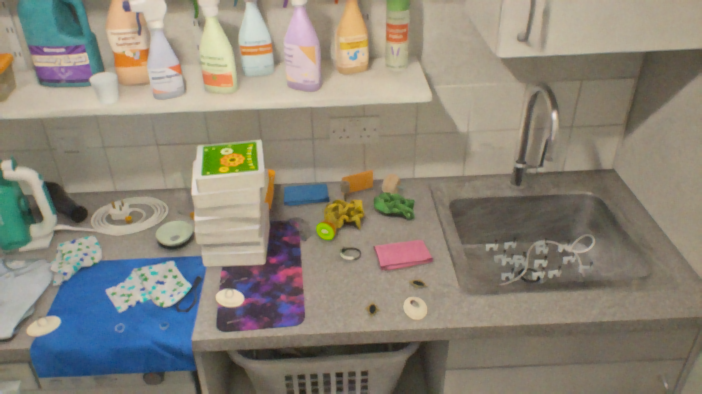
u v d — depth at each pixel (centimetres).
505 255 181.0
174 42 163.2
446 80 171.8
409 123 178.2
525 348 148.0
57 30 146.1
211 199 143.5
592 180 184.6
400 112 176.2
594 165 188.5
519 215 182.9
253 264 156.9
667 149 160.6
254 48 152.7
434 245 161.7
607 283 147.6
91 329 140.4
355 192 183.5
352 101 145.5
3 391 146.3
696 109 147.6
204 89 151.6
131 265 158.5
